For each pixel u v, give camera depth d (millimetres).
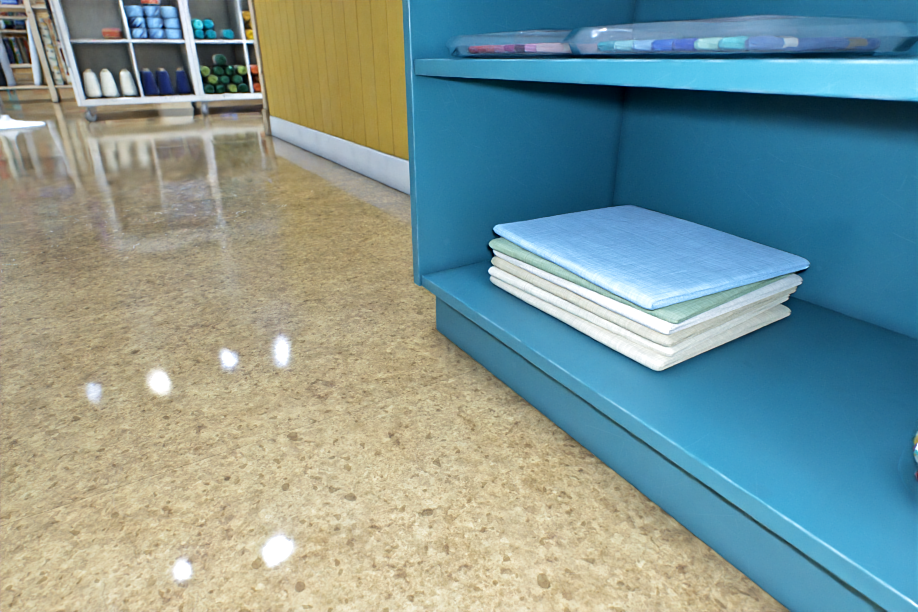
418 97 678
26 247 1210
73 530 483
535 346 581
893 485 390
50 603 418
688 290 516
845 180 616
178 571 444
